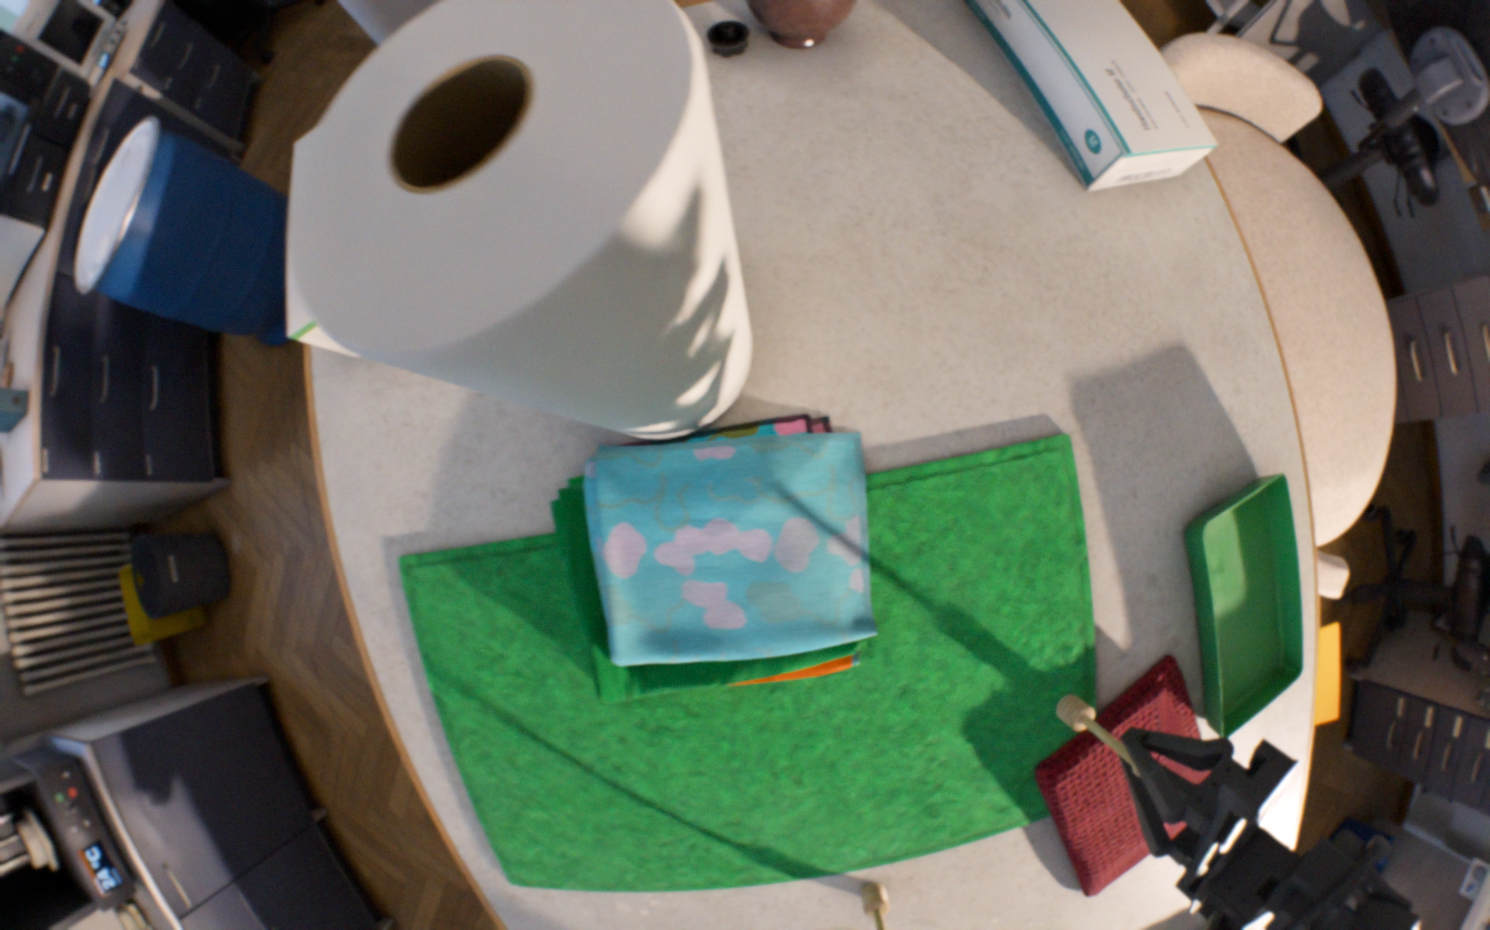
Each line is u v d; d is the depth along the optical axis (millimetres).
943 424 355
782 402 356
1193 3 1308
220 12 1115
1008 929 333
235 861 680
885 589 345
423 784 341
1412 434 1218
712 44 354
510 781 337
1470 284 542
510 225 96
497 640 343
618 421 234
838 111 366
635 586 329
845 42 370
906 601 345
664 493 333
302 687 1179
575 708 341
